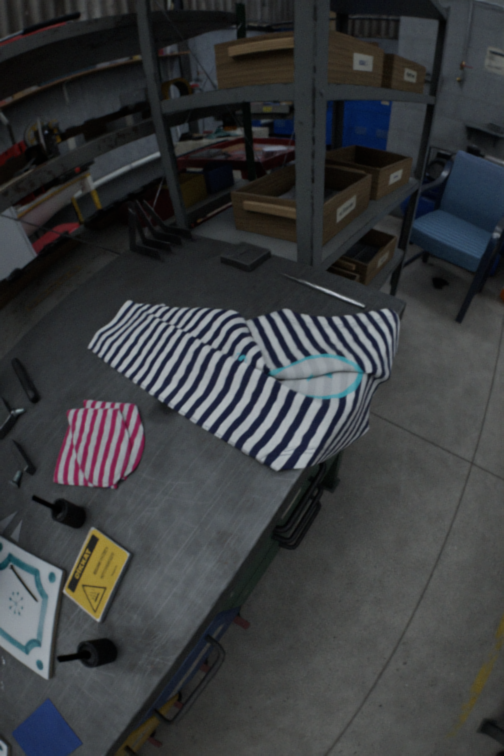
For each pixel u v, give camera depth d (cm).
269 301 44.0
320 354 36.3
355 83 39.5
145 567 23.8
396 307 43.8
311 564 98.0
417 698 69.6
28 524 24.2
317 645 82.1
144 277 48.7
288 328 40.5
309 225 48.4
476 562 96.5
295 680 74.9
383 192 80.8
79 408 33.2
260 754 57.3
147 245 53.8
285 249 61.6
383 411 133.0
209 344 36.8
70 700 14.3
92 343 38.9
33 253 133.8
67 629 18.8
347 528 105.3
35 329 42.2
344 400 34.2
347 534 104.1
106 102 186.4
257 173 88.7
